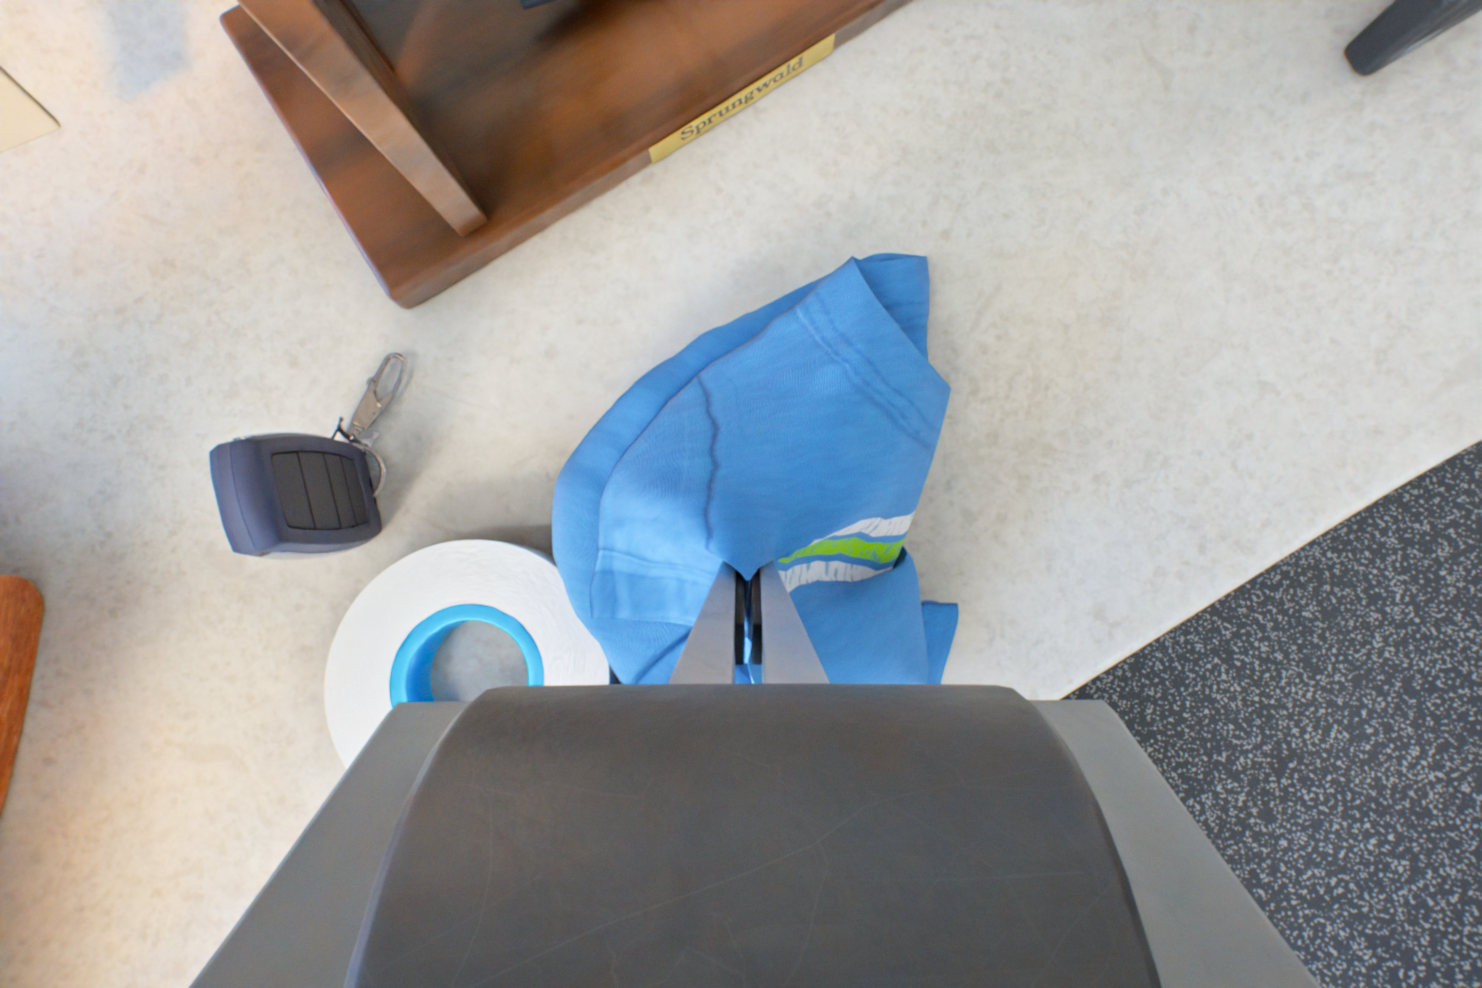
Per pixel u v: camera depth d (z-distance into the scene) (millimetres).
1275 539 269
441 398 281
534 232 282
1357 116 282
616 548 238
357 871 76
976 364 277
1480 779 984
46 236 290
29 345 287
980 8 289
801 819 51
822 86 288
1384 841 980
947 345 278
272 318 285
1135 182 282
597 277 284
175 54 295
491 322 283
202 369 284
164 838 269
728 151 287
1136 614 268
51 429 284
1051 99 285
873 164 285
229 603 276
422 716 99
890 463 219
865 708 61
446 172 230
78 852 270
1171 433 273
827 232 283
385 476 279
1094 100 285
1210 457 272
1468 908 972
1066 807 52
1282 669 1001
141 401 284
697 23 277
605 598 240
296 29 157
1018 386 276
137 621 276
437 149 238
